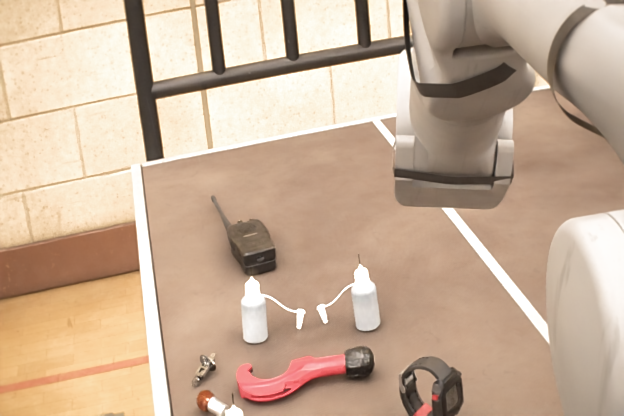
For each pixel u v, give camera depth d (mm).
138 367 2894
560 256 303
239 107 3368
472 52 498
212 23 1866
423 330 1257
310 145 1888
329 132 1939
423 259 1427
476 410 1093
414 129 652
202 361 1227
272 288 1403
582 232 288
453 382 1043
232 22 3268
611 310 270
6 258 3335
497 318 1259
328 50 1940
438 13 458
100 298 3307
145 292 1434
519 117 1895
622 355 268
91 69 3215
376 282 1383
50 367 2944
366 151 1826
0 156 3238
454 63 501
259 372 1215
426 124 615
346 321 1299
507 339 1213
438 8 456
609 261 276
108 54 3212
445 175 682
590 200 1533
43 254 3360
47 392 2822
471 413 1089
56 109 3233
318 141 1902
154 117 1897
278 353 1249
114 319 3168
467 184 679
